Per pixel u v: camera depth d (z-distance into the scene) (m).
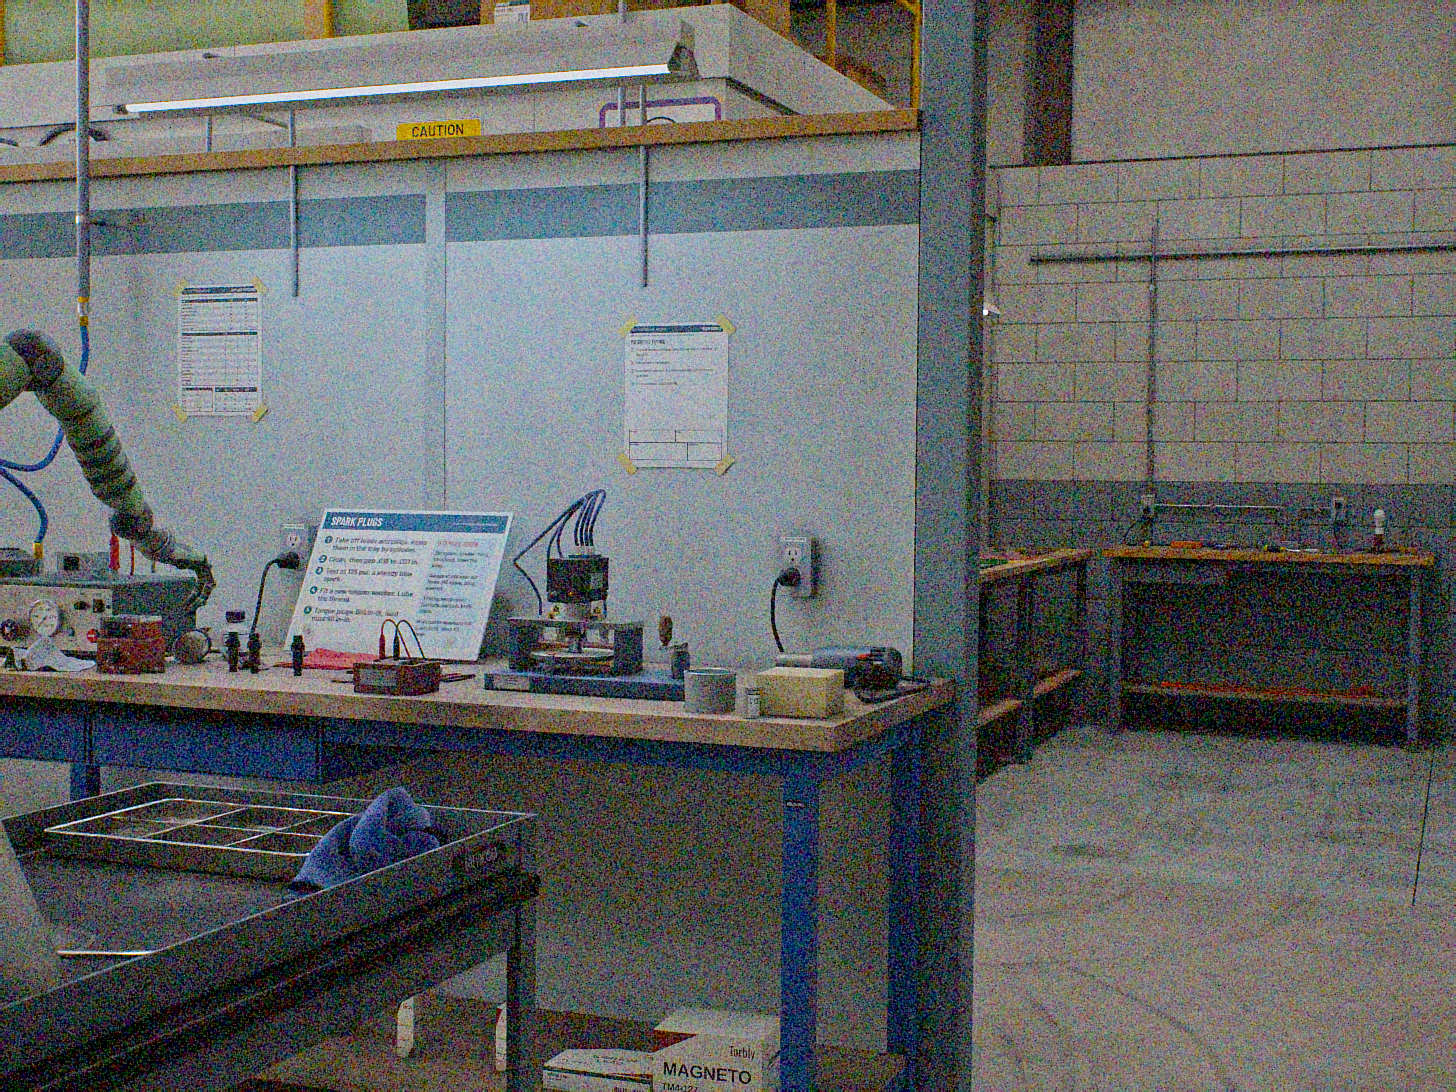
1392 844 6.487
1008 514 9.840
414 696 3.097
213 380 4.020
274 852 1.900
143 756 3.319
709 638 3.618
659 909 3.676
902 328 3.456
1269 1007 4.506
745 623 3.589
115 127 7.218
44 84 7.312
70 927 1.711
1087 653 9.711
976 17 3.393
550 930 3.766
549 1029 3.542
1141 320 9.554
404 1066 3.317
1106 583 9.663
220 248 4.004
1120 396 9.606
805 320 3.525
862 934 3.523
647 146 3.632
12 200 4.206
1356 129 9.285
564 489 3.722
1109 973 4.794
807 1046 2.868
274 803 2.165
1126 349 9.587
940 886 3.464
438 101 6.694
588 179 3.680
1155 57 9.632
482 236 3.771
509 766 3.788
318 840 2.005
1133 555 9.013
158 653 3.425
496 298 3.764
